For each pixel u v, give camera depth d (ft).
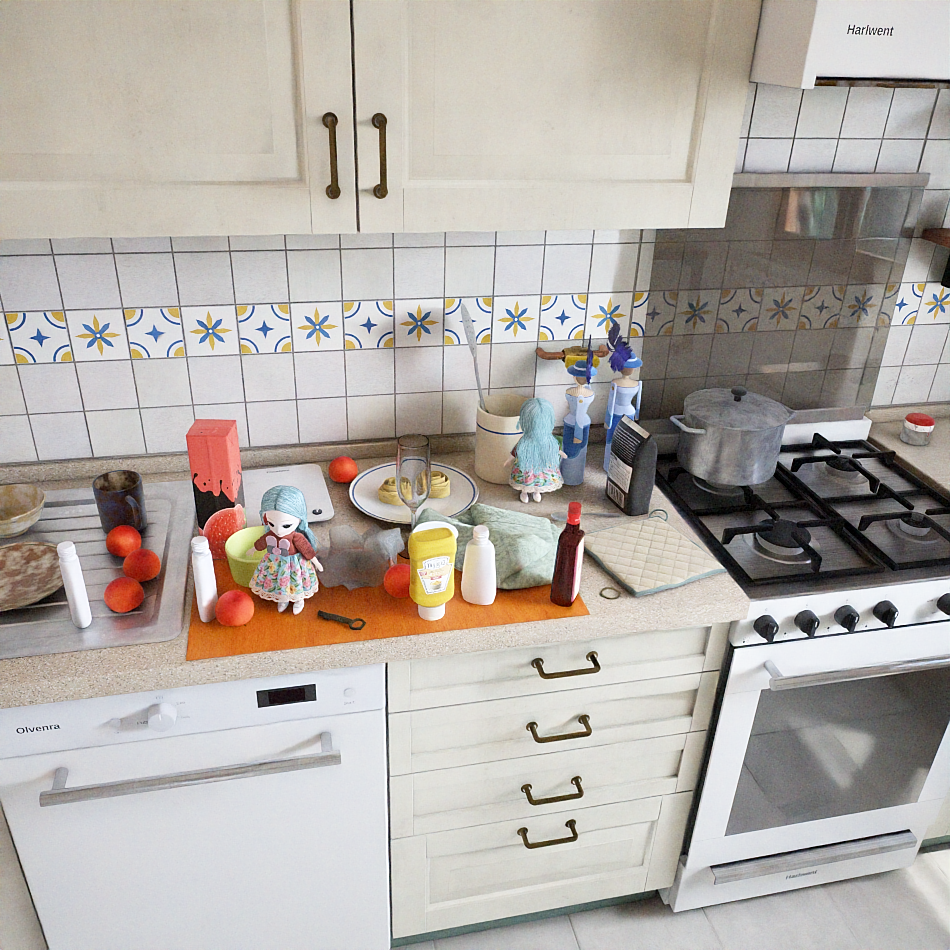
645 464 5.220
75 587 4.133
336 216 4.135
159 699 4.180
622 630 4.527
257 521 5.061
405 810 5.003
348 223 4.163
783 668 5.030
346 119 3.942
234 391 5.544
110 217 3.920
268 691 4.301
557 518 5.297
